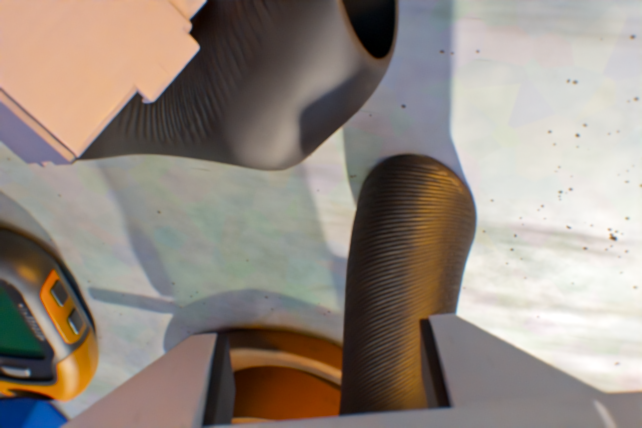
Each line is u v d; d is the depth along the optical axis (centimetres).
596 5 21.1
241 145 22.0
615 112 23.0
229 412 16.1
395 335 24.9
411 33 22.8
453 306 26.2
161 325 35.9
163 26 19.1
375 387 24.8
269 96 20.4
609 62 22.0
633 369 30.2
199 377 15.0
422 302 25.1
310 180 27.6
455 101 24.0
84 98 18.3
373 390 24.8
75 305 34.9
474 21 22.1
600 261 27.0
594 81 22.5
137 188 30.1
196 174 28.8
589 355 30.3
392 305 25.0
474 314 30.3
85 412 14.3
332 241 29.5
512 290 28.9
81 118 18.2
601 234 26.2
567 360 30.8
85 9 18.3
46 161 19.5
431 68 23.5
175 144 23.0
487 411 10.8
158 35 19.0
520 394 13.6
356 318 25.6
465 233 26.3
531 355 14.7
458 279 26.4
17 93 17.6
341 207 28.2
